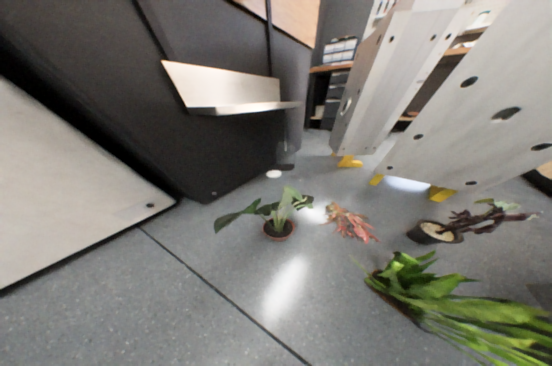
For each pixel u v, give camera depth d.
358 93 0.629
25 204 0.324
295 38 0.605
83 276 0.407
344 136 0.778
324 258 0.430
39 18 0.201
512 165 0.410
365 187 0.763
